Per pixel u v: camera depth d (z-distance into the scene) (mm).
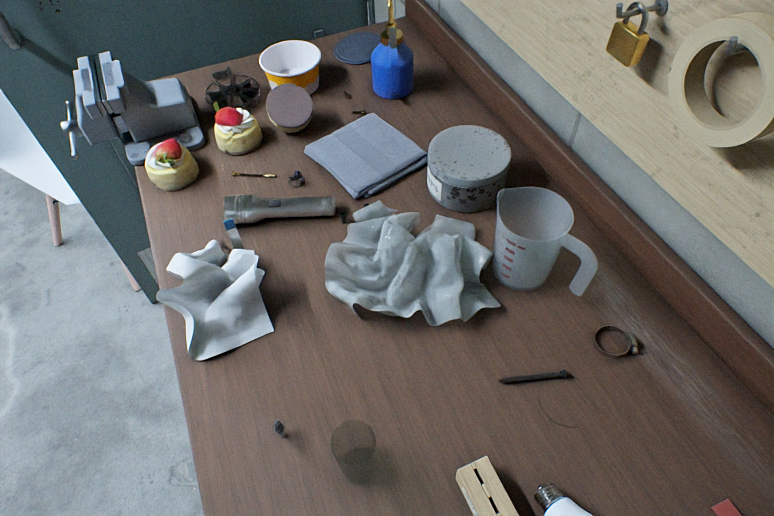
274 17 1351
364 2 1446
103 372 1683
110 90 850
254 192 877
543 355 679
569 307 721
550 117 857
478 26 969
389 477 594
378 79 995
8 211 2131
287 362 685
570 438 614
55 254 1987
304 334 709
